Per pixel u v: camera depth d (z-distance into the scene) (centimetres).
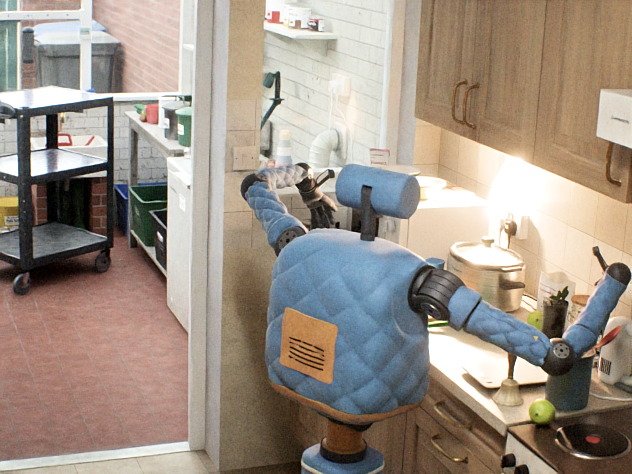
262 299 421.1
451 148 423.1
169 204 588.1
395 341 277.0
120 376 518.8
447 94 355.9
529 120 311.3
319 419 407.9
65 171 624.9
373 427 362.2
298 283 283.7
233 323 419.3
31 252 616.5
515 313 356.9
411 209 287.3
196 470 434.1
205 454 447.8
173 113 611.4
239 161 401.7
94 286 641.1
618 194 274.8
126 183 769.1
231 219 407.6
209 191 421.5
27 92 650.2
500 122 327.7
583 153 289.2
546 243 365.7
